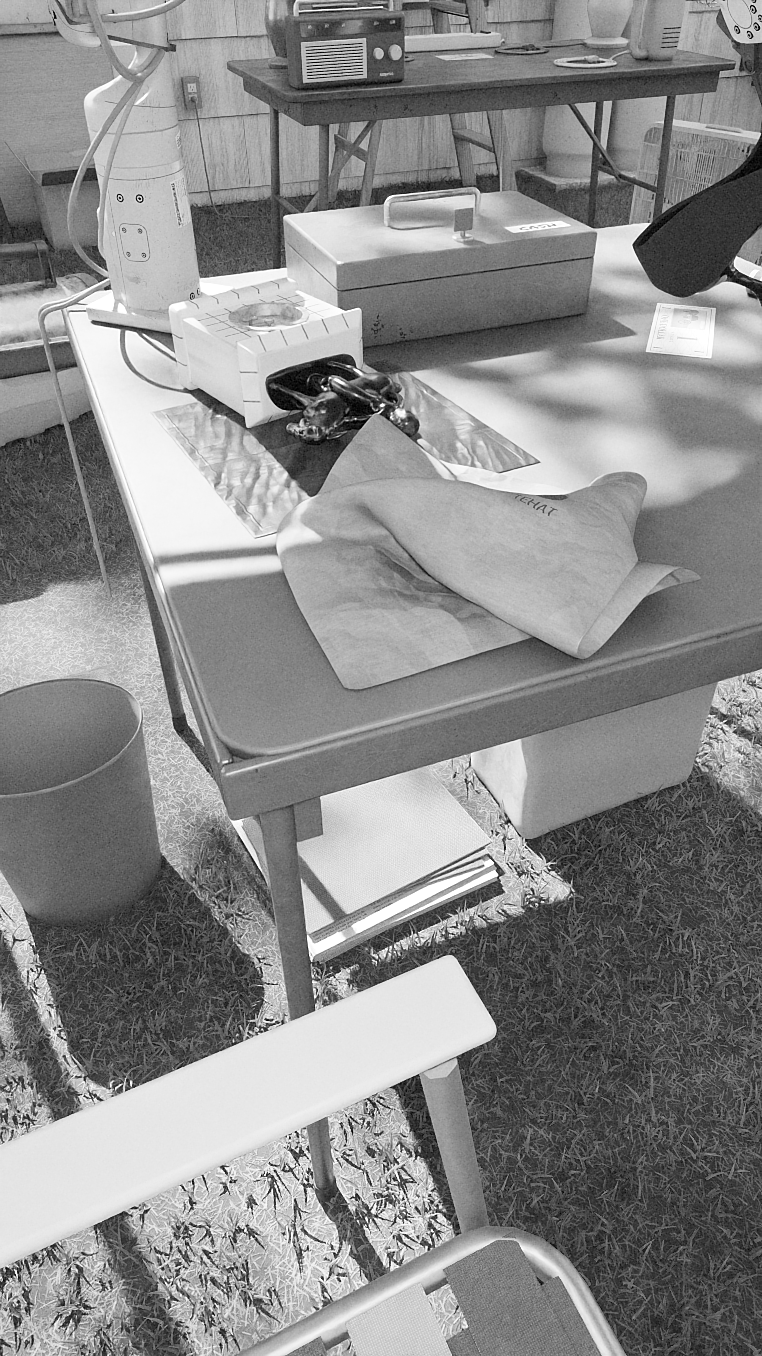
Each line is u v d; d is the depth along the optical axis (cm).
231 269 347.4
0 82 363.3
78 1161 40.7
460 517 59.8
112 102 89.3
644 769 137.9
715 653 60.3
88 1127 41.9
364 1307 57.0
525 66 233.2
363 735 53.1
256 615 61.3
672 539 68.0
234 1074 43.7
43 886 119.2
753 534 68.4
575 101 229.6
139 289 100.7
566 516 59.7
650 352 95.5
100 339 100.0
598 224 384.2
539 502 60.3
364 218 103.2
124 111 88.9
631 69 227.6
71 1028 113.4
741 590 63.0
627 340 98.2
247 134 408.2
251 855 132.2
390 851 130.6
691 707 133.2
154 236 97.2
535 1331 55.8
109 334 101.1
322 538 65.9
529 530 59.6
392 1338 55.6
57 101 373.7
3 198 387.4
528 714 57.1
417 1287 57.7
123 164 92.6
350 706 54.4
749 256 281.2
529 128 450.8
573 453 78.6
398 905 125.0
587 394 87.8
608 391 88.3
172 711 152.8
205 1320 90.2
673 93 237.3
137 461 78.3
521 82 219.8
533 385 89.5
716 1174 99.8
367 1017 45.8
